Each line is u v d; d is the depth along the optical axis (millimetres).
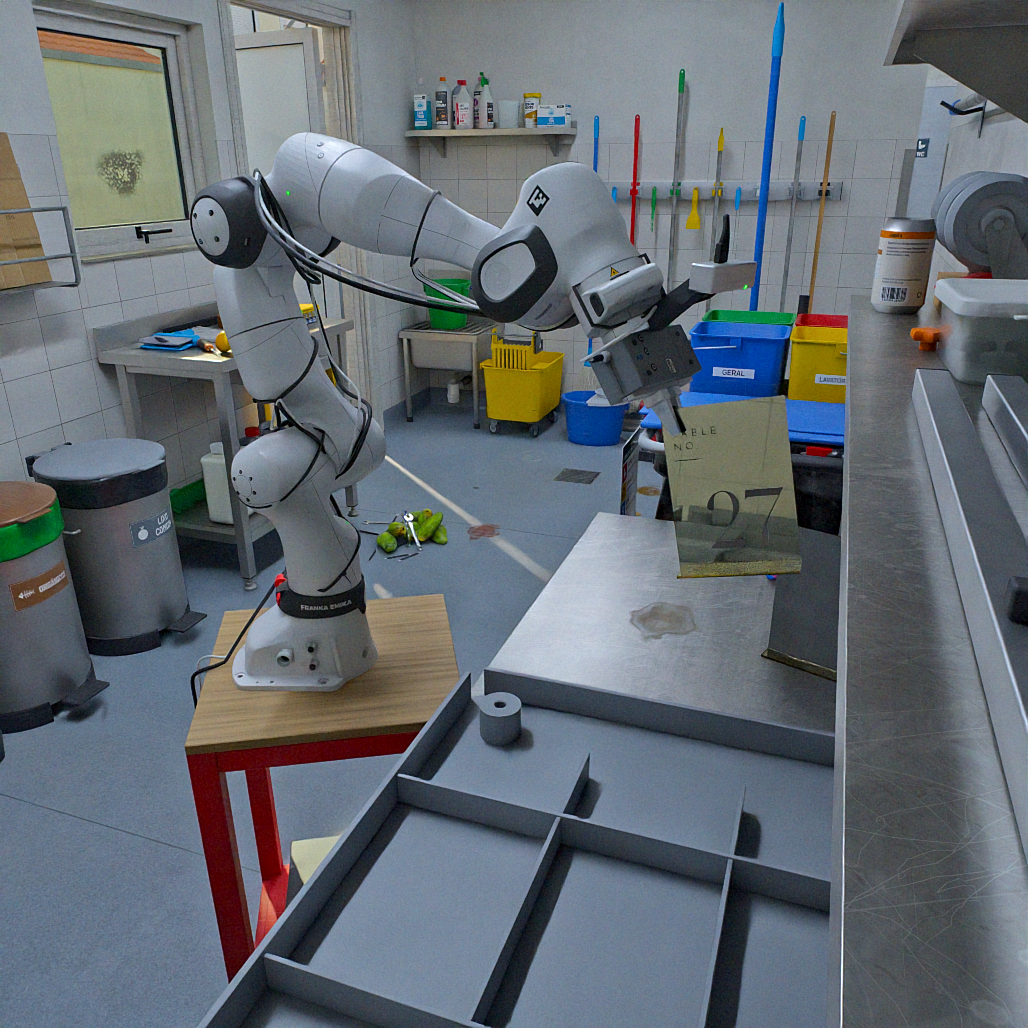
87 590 2682
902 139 4216
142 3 3008
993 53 1016
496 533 3662
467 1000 591
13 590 2274
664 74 4469
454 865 705
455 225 1054
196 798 1207
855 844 251
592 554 1413
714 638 1162
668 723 861
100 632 2738
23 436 2777
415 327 5082
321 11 3979
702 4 4297
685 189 4583
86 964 1701
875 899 233
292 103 4449
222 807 1220
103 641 2745
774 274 4639
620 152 4681
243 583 3242
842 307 4583
